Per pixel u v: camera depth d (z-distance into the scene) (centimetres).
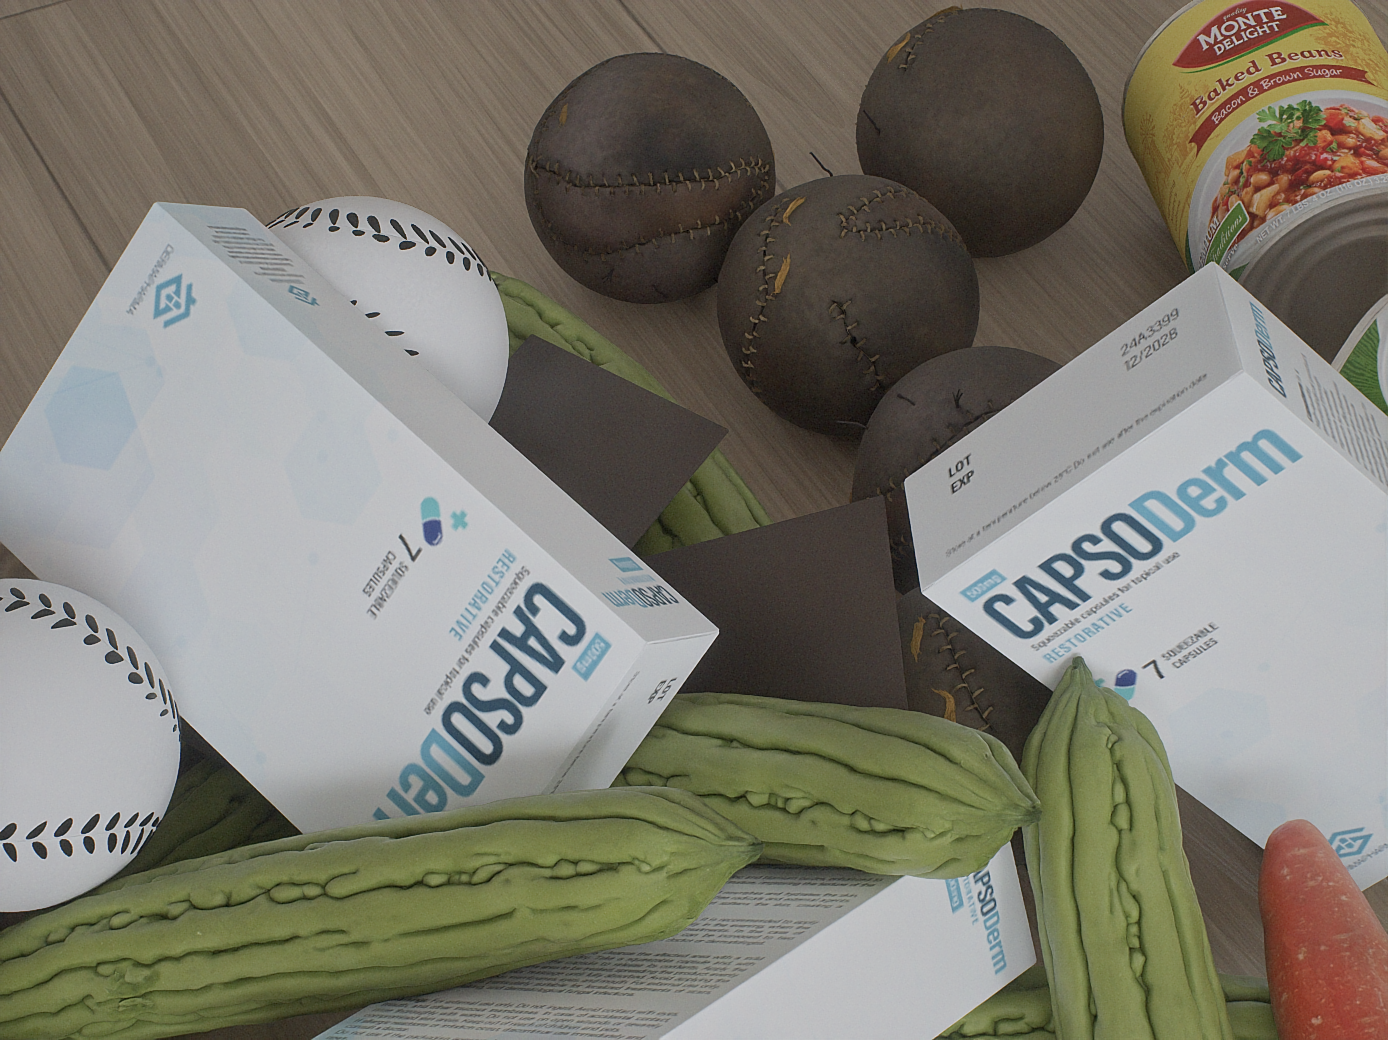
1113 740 70.0
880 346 86.0
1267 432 67.7
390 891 66.8
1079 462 68.7
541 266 96.3
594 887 64.6
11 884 68.7
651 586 70.5
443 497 69.5
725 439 90.6
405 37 104.9
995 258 96.3
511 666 69.0
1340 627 71.7
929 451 80.8
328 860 67.8
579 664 68.3
